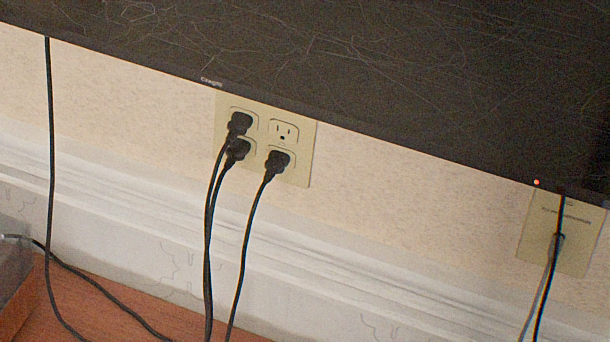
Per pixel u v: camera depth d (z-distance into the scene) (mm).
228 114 1503
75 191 1713
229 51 1220
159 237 1684
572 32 1046
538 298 1367
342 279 1580
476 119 1142
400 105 1170
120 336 1691
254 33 1193
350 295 1601
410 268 1504
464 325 1534
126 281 1793
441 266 1504
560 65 1070
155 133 1586
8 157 1730
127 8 1243
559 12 1040
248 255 1639
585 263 1406
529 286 1470
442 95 1142
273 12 1167
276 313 1692
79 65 1571
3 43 1607
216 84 1254
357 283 1574
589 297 1441
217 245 1654
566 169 1133
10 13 1320
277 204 1568
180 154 1589
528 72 1088
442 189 1437
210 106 1516
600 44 1042
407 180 1452
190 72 1260
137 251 1741
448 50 1109
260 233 1573
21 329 1702
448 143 1172
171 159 1602
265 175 1479
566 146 1118
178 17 1222
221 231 1632
